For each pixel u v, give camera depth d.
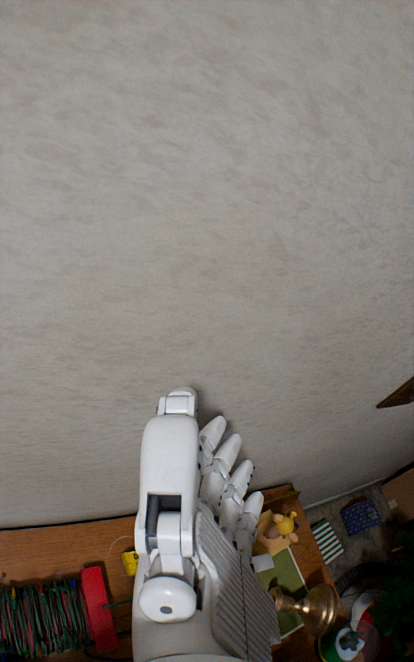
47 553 0.485
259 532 0.629
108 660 0.412
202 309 0.224
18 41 0.085
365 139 0.157
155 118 0.124
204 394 0.316
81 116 0.114
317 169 0.165
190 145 0.138
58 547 0.500
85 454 0.343
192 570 0.107
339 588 1.414
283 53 0.115
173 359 0.258
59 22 0.085
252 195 0.168
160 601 0.091
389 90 0.137
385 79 0.132
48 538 0.501
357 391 0.452
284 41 0.111
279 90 0.128
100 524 0.559
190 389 0.160
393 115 0.149
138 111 0.119
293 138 0.148
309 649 0.549
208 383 0.302
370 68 0.127
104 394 0.266
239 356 0.283
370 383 0.445
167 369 0.266
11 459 0.305
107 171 0.135
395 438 0.899
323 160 0.162
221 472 0.219
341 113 0.143
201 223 0.172
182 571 0.099
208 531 0.134
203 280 0.205
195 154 0.142
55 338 0.202
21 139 0.112
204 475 0.214
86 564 0.503
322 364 0.347
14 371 0.212
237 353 0.279
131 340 0.226
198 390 0.307
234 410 0.365
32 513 0.459
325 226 0.199
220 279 0.208
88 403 0.269
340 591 1.407
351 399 0.470
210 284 0.209
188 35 0.102
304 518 0.762
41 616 0.400
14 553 0.459
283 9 0.101
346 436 0.643
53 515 0.493
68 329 0.200
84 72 0.101
